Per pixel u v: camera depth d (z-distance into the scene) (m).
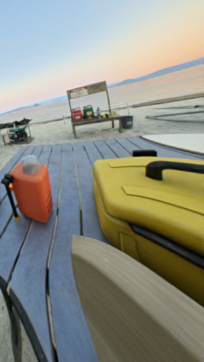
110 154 0.373
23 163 0.275
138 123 1.788
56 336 0.098
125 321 0.051
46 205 0.212
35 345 0.098
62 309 0.104
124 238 0.113
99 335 0.065
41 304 0.108
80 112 2.329
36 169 0.230
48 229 0.201
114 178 0.161
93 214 0.191
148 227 0.100
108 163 0.206
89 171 0.336
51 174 0.398
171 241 0.095
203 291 0.099
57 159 0.491
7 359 0.339
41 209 0.209
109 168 0.192
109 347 0.063
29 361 0.331
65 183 0.327
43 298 0.110
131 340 0.053
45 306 0.107
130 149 0.338
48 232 0.194
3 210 0.295
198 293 0.101
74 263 0.060
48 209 0.221
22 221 0.243
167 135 0.331
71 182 0.321
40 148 0.683
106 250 0.055
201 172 0.109
